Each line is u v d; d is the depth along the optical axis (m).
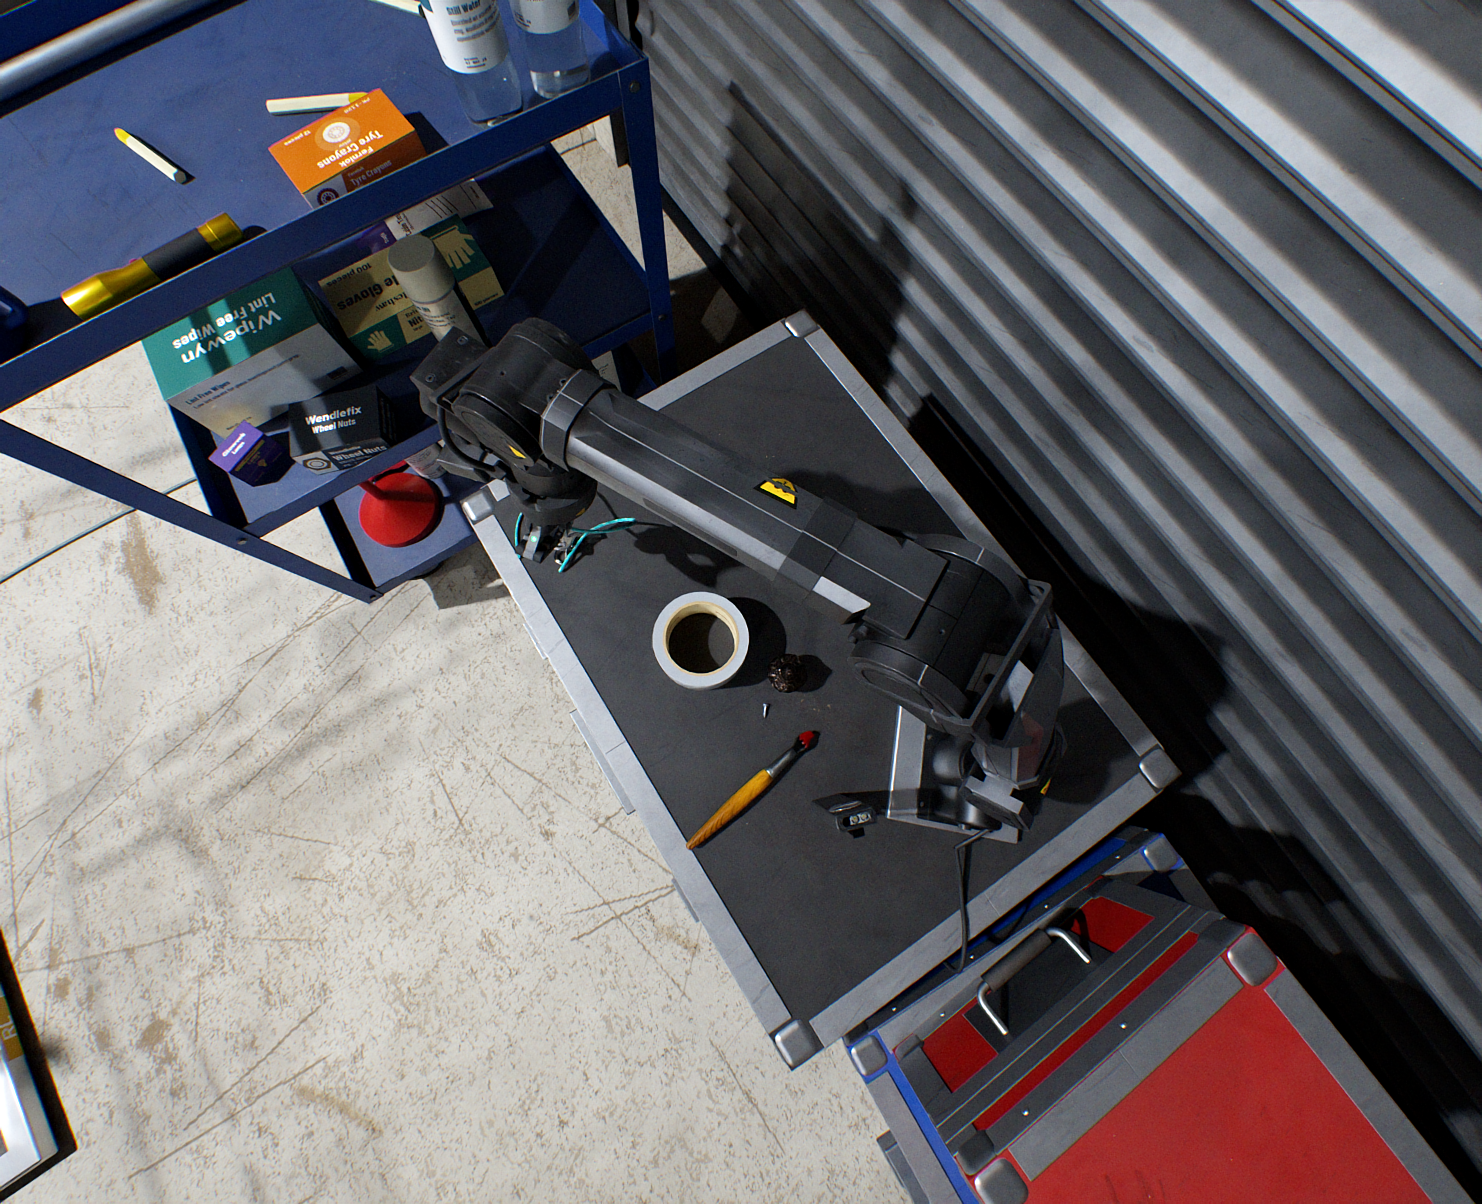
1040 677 0.337
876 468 0.761
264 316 0.845
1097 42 0.588
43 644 1.346
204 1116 1.101
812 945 0.621
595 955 1.170
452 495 1.285
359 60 0.651
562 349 0.351
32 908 1.199
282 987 1.159
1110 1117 0.478
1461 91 0.402
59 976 1.166
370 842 1.229
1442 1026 0.837
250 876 1.213
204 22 0.674
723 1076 1.114
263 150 0.618
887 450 0.768
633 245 1.615
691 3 1.113
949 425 1.128
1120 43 0.566
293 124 0.627
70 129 0.633
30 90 0.652
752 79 1.096
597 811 1.240
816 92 0.953
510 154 0.606
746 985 0.611
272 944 1.180
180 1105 1.106
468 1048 1.130
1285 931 1.032
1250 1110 0.477
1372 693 0.684
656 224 0.786
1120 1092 0.481
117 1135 1.093
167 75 0.652
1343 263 0.514
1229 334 0.625
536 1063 1.122
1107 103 0.609
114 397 1.516
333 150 0.576
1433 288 0.466
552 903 1.195
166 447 1.475
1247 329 0.611
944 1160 0.651
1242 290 0.596
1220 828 1.058
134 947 1.179
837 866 0.641
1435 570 0.565
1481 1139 0.871
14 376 0.524
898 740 0.662
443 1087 1.113
